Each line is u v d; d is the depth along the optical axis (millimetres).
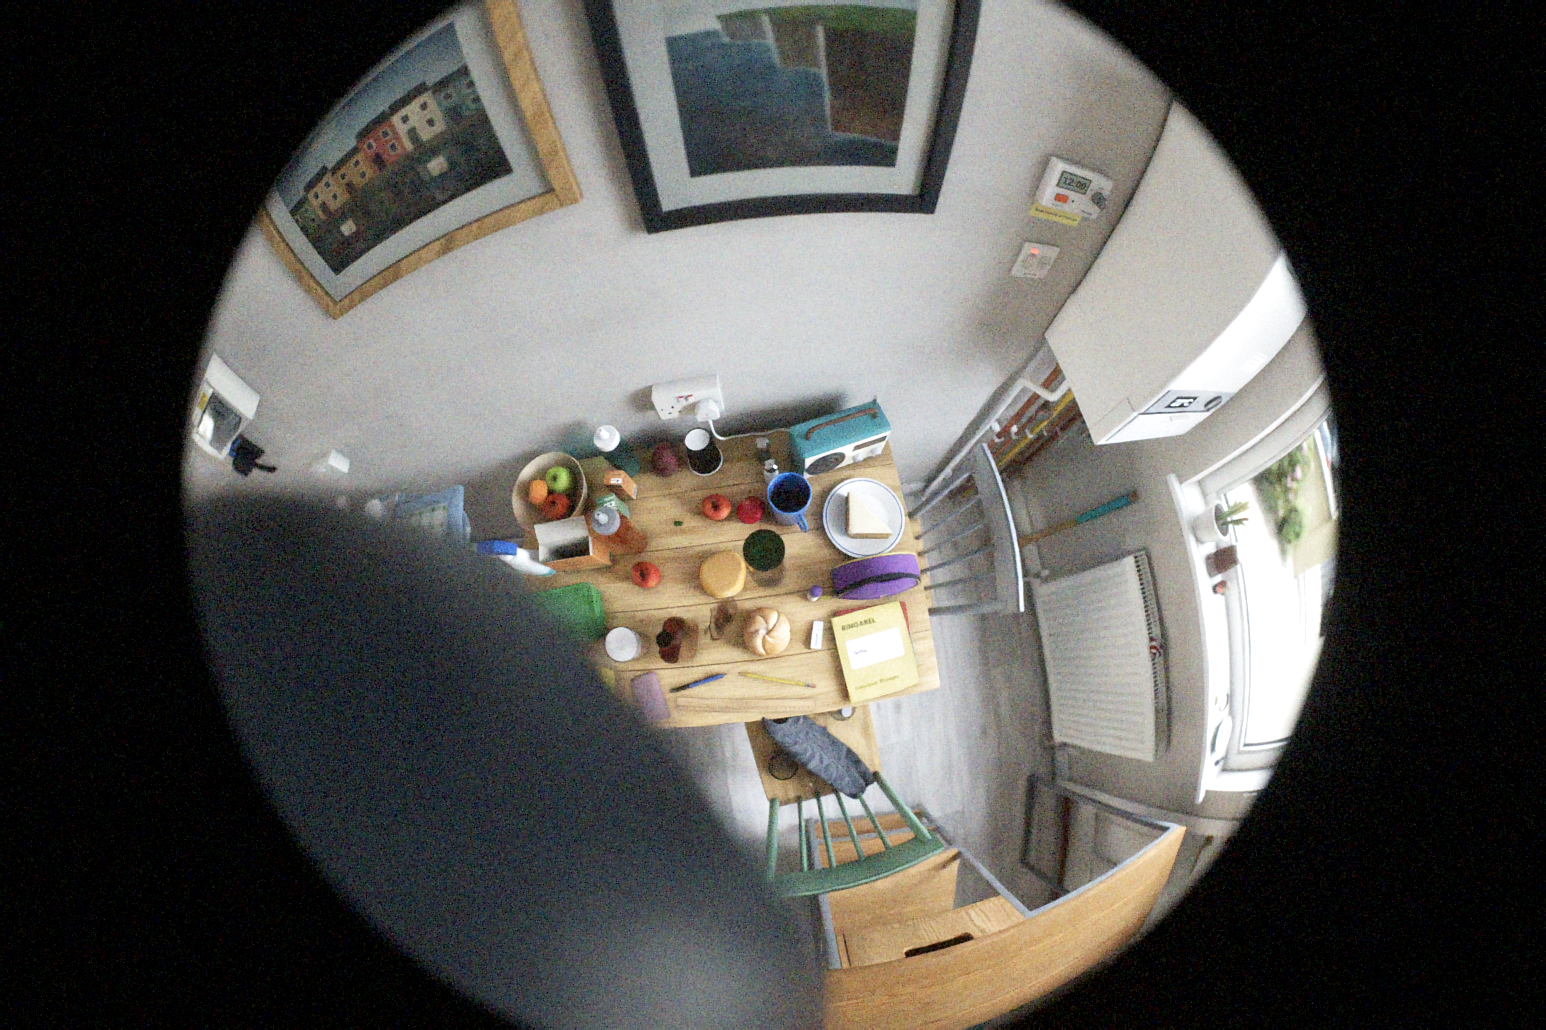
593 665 77
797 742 899
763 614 877
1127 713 866
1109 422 636
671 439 1097
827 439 913
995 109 321
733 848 60
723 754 1467
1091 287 588
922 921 585
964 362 901
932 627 1595
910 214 514
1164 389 477
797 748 896
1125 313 519
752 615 891
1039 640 1536
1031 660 1511
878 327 769
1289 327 212
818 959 54
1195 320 357
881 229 543
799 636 906
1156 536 879
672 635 724
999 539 872
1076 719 1131
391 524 67
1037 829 1226
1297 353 239
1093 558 1198
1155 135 237
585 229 477
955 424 1215
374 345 529
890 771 1408
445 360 637
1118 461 1030
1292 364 271
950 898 832
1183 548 764
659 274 586
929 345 834
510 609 70
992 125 347
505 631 62
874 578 833
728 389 918
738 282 628
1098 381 645
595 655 81
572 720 56
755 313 702
